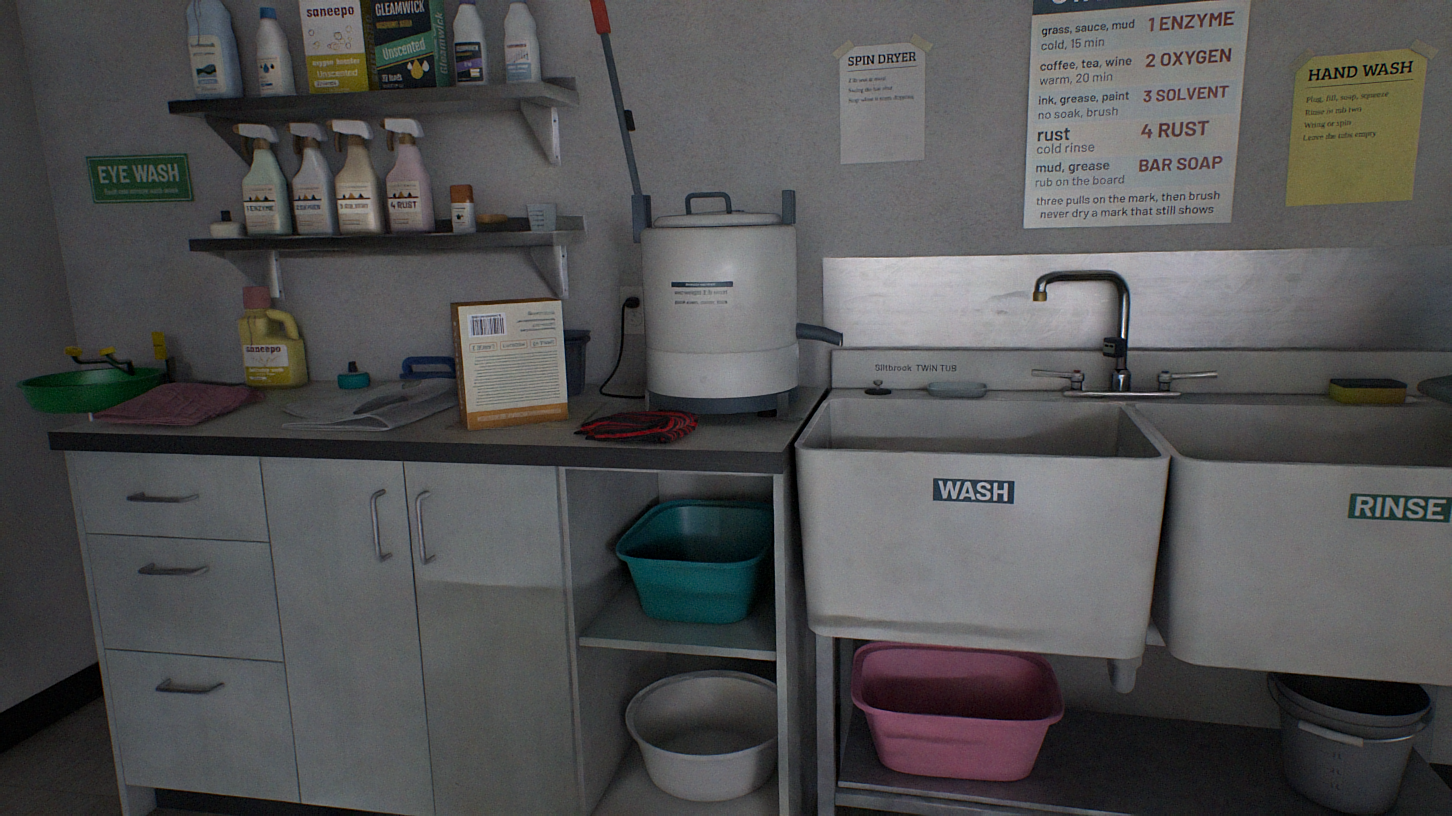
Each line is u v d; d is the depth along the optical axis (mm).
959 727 1772
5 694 2488
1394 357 1929
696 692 2236
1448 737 2074
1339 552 1487
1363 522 1469
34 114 2534
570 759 1871
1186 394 2018
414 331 2426
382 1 2129
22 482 2515
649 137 2194
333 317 2469
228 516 1935
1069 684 2233
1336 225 1926
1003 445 2016
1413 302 1919
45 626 2588
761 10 2085
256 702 2013
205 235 2503
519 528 1795
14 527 2497
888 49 2040
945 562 1631
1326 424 1875
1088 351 2055
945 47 2018
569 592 1821
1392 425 1851
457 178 2318
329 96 2131
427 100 2082
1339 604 1507
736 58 2117
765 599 2006
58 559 2618
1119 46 1942
